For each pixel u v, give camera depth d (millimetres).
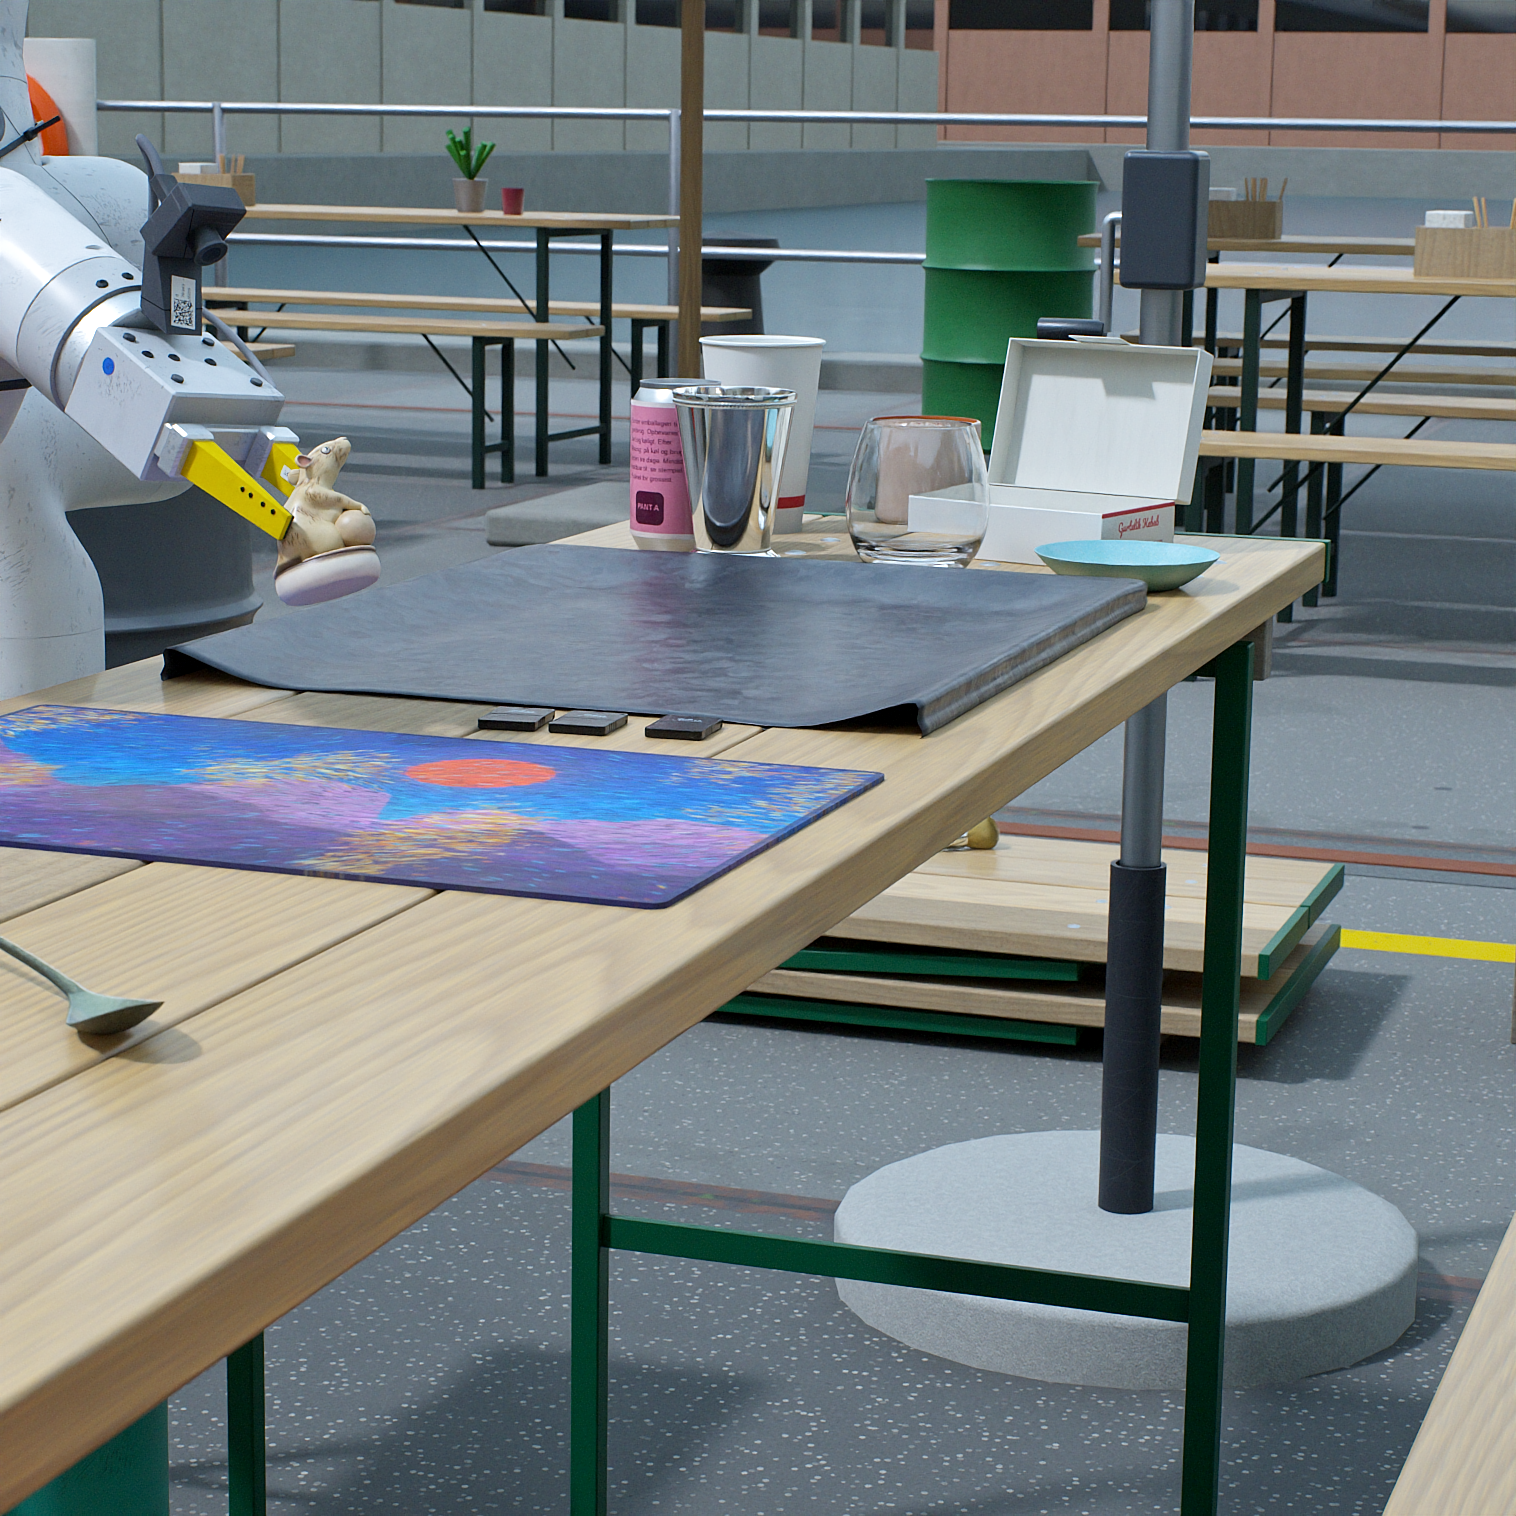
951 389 11068
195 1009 1106
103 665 1934
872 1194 3154
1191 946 3799
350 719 1637
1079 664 1840
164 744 1550
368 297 11112
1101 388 2370
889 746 1588
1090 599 1986
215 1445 2728
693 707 1670
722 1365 2921
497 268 10342
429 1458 2709
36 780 1462
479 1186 3400
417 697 1702
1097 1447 2753
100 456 1896
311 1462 2697
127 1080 1021
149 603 3676
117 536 3641
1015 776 1604
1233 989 2254
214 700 1683
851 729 1631
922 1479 2683
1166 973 3959
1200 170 2929
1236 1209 3127
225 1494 2632
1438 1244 3270
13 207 1628
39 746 1540
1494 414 7389
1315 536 7600
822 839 1380
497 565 2098
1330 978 4290
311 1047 1060
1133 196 2941
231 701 1681
